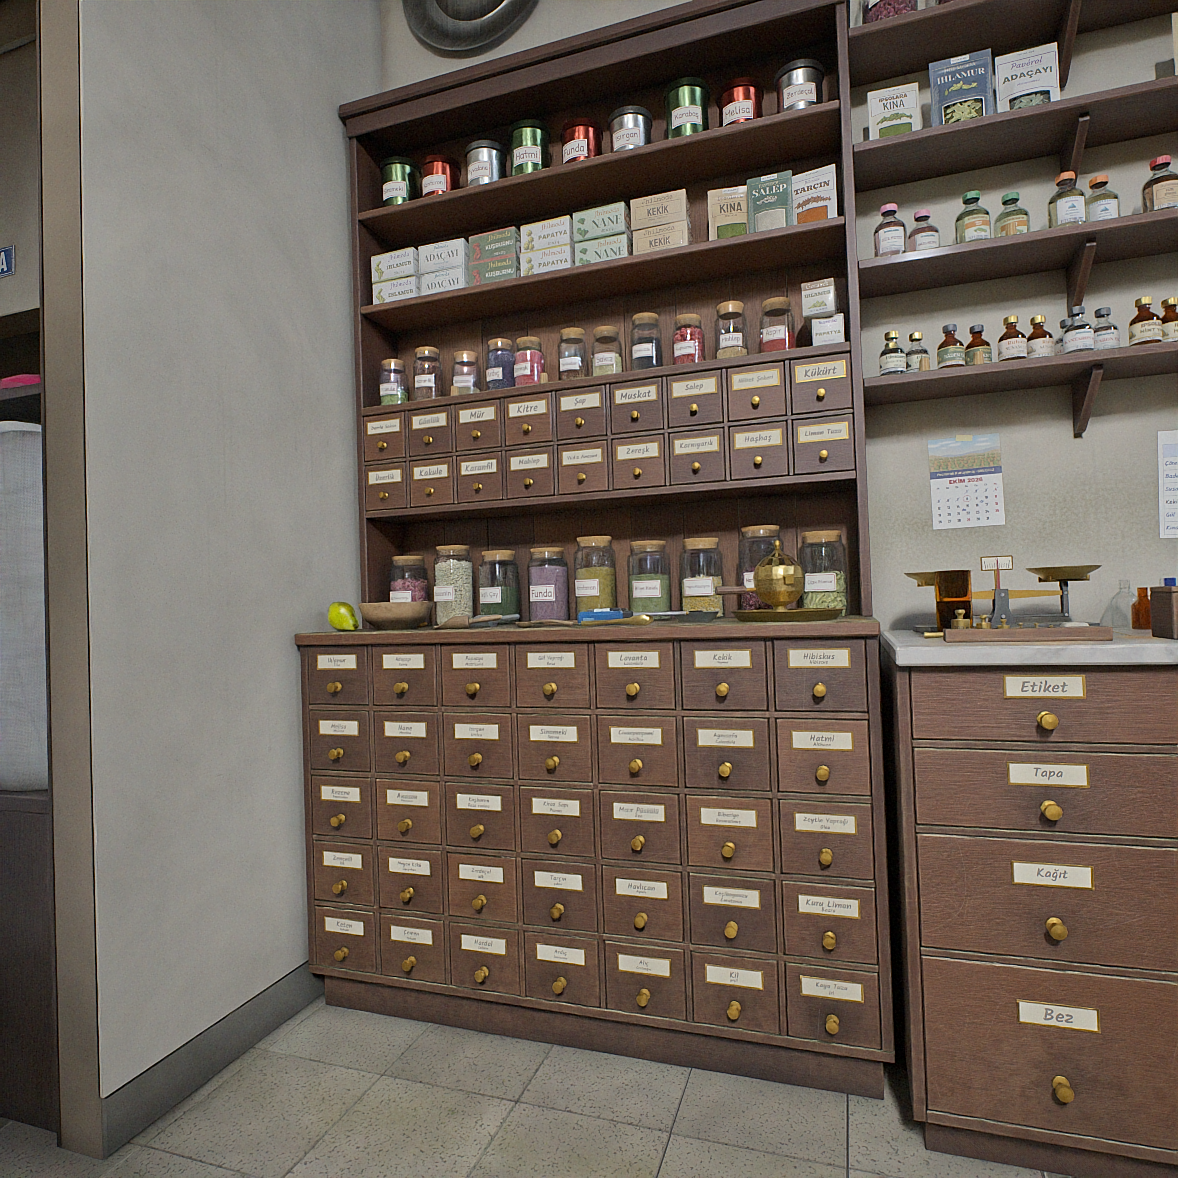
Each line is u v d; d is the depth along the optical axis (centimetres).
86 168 133.8
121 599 137.3
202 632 154.4
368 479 202.1
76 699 132.9
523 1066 153.4
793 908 141.7
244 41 171.7
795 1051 144.2
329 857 176.0
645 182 190.7
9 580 144.2
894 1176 121.0
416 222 206.6
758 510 186.1
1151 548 160.5
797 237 168.6
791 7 165.9
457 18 216.0
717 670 146.8
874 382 161.7
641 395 177.6
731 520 188.3
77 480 133.3
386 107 200.2
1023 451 168.6
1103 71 164.1
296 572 181.7
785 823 142.3
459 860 164.9
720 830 146.3
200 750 152.8
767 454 168.0
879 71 175.1
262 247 174.9
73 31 134.8
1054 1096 115.7
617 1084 146.6
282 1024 172.0
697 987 147.5
